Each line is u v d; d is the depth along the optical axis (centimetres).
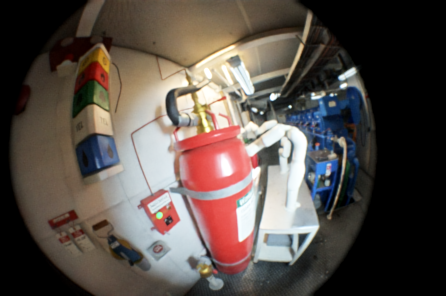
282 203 60.5
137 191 45.9
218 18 30.6
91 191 28.7
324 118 62.1
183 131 77.9
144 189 49.0
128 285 19.2
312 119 94.9
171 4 16.0
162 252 35.7
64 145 20.8
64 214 14.9
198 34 47.9
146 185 50.3
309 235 24.3
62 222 12.4
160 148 60.7
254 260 57.7
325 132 67.6
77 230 16.5
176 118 39.0
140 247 37.6
